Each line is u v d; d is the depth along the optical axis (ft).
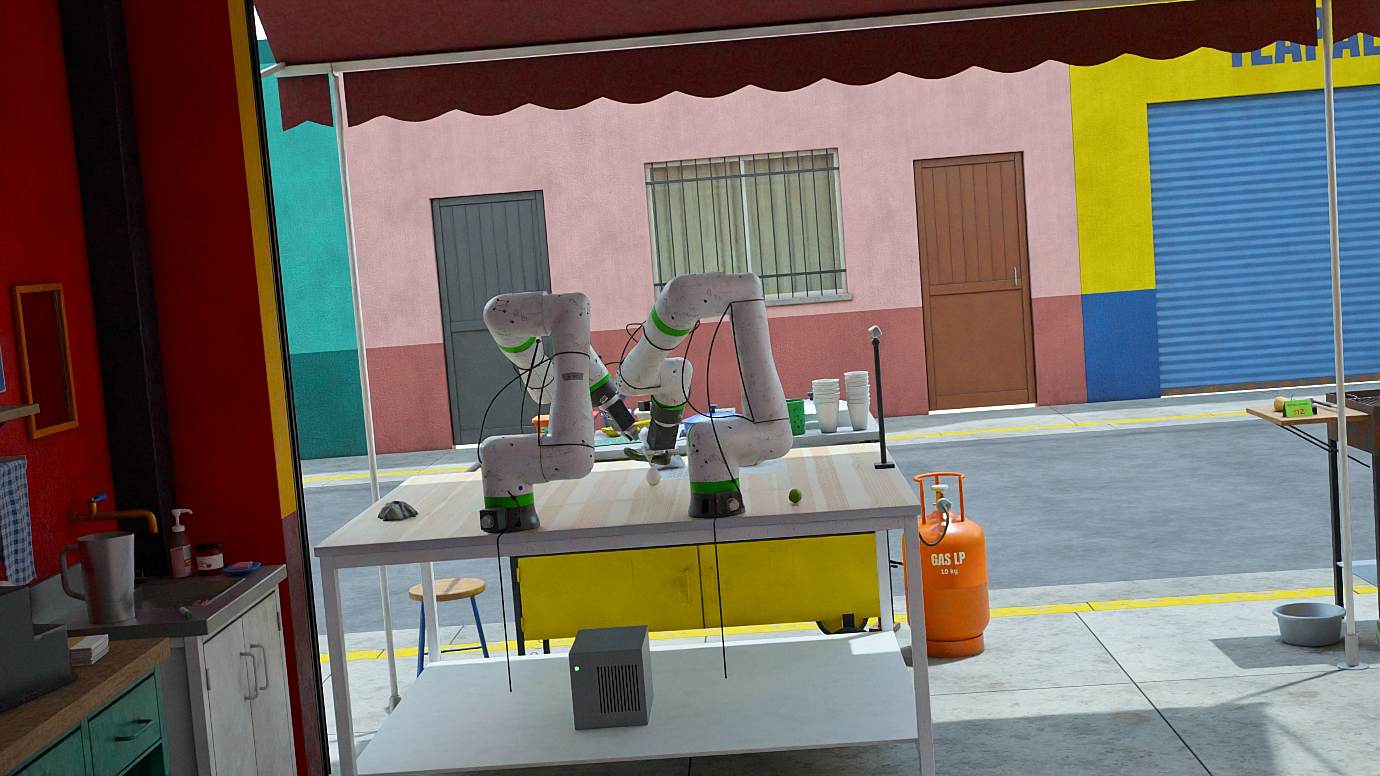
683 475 17.286
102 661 11.139
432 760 15.254
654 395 16.213
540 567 19.368
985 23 18.167
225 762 12.937
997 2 18.052
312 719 15.329
